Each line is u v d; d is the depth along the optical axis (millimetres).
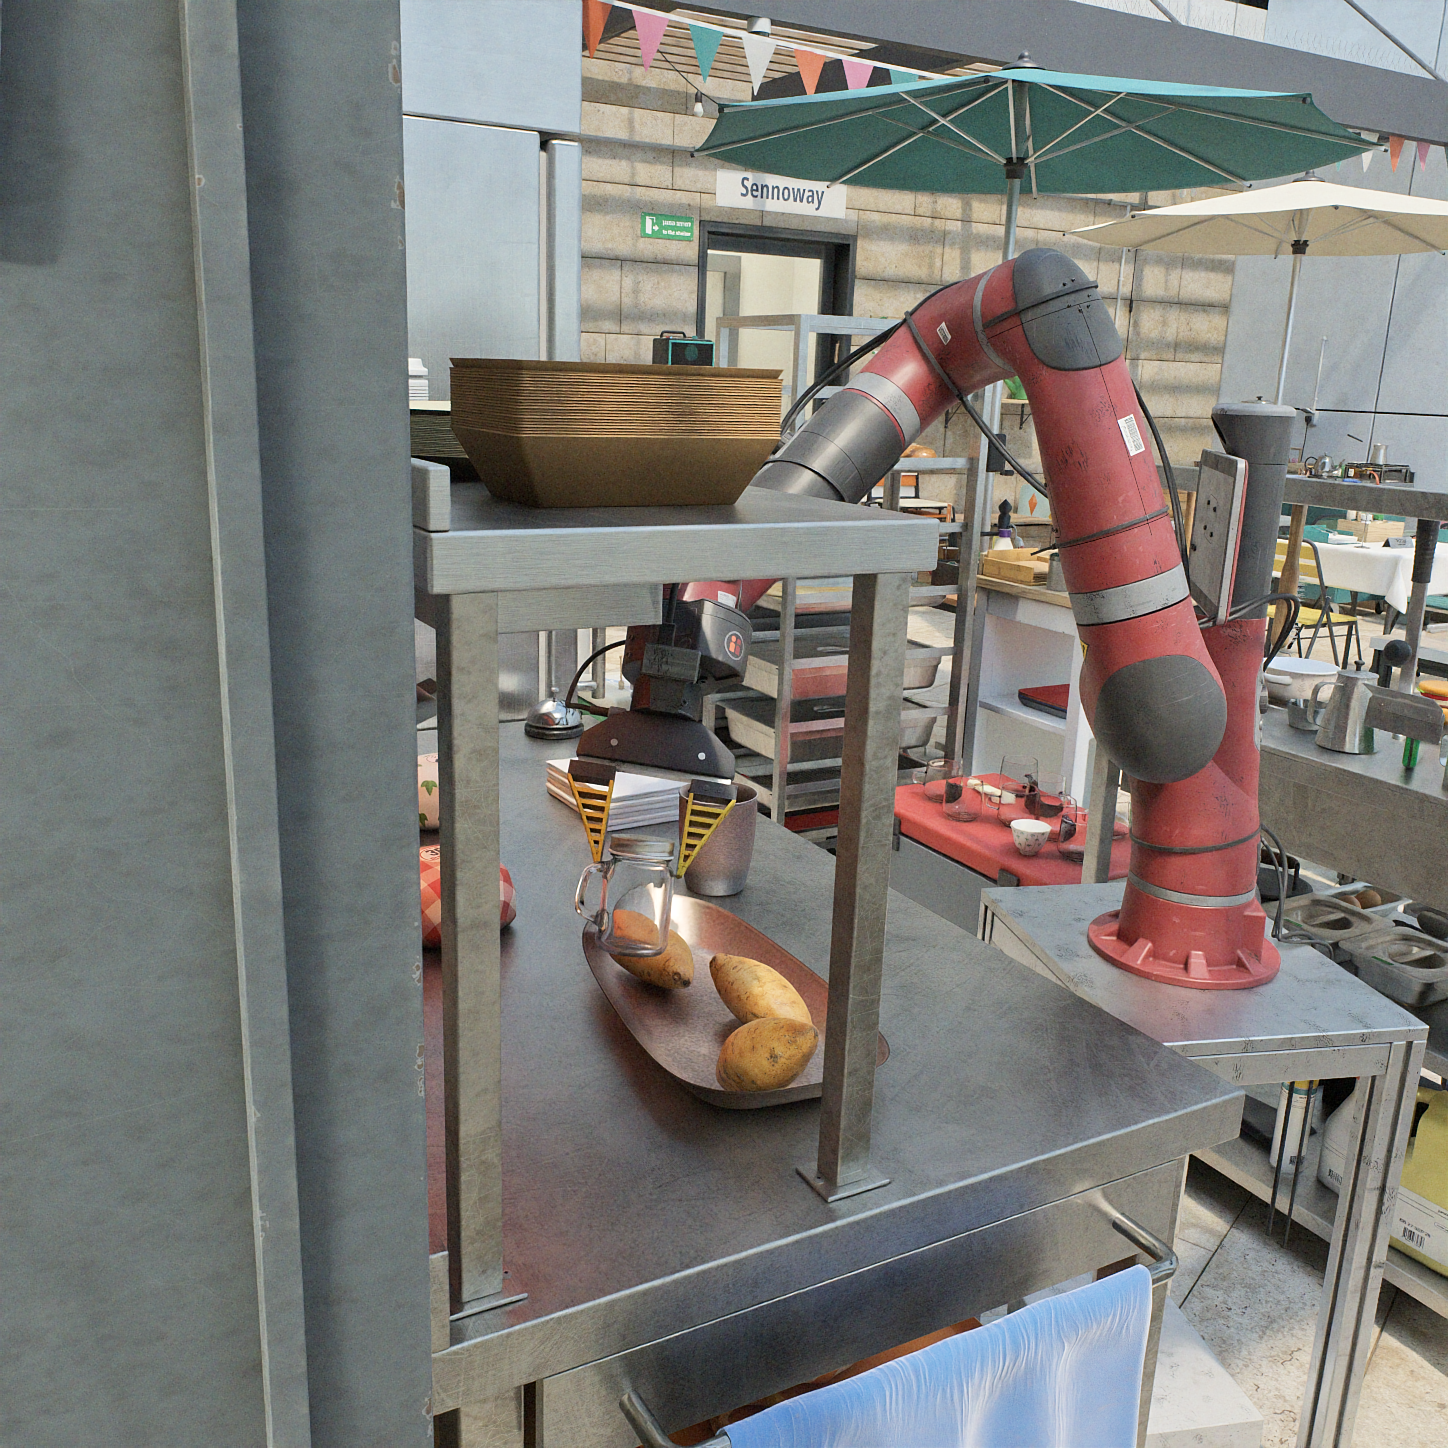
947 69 6319
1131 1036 1085
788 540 718
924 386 1314
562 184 1830
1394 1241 2096
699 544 692
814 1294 836
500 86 1759
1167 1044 1323
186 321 427
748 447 778
